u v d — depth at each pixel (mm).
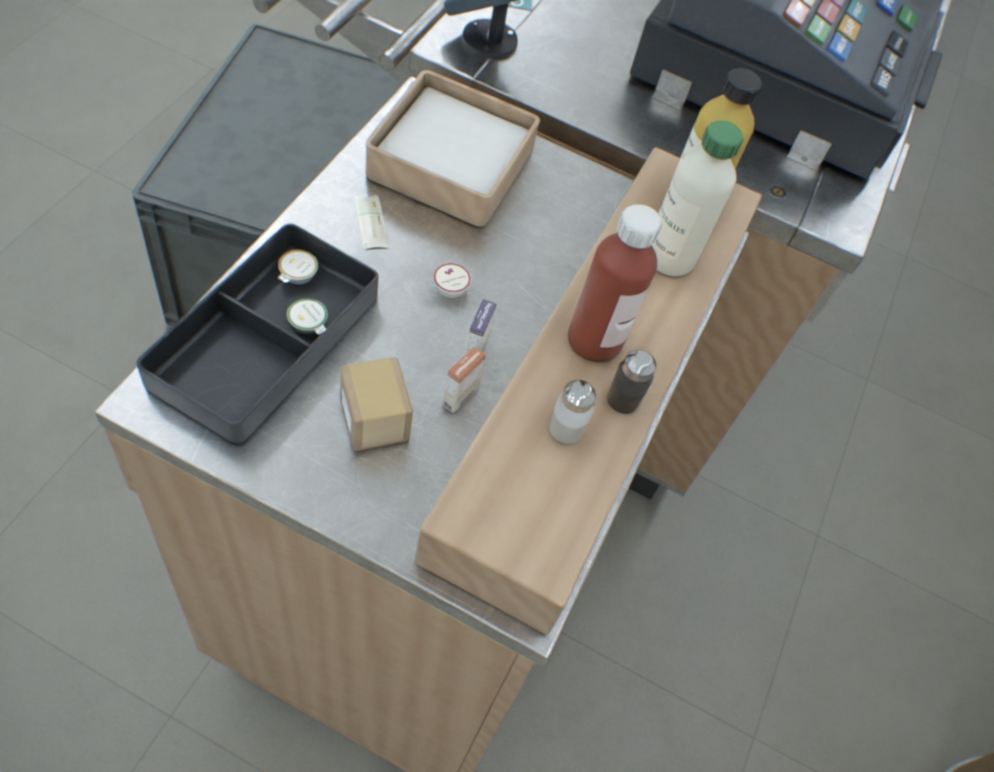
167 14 2764
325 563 1034
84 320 2136
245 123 1965
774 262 1408
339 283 1158
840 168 1429
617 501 1050
